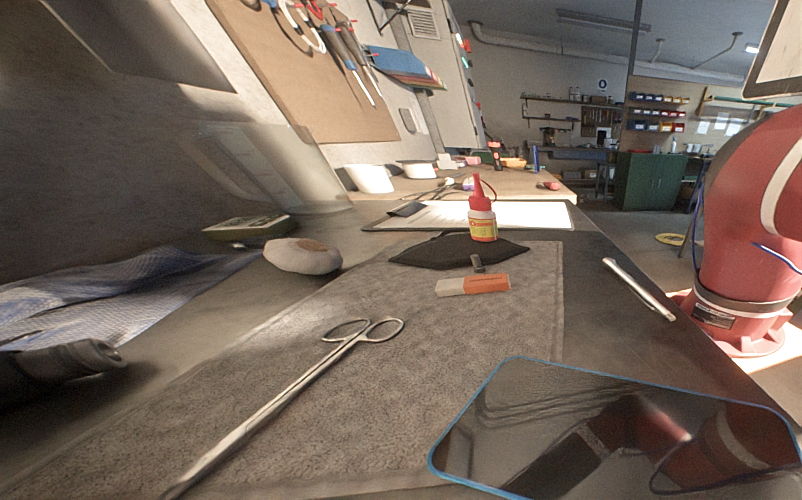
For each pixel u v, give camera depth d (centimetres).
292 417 12.5
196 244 30.6
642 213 357.1
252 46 46.5
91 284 19.3
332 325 18.5
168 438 11.5
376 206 49.7
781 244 28.2
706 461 11.0
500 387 13.7
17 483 9.8
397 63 95.0
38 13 25.8
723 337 39.7
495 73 403.9
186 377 14.3
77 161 26.6
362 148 79.4
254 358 15.6
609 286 26.2
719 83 489.4
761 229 23.4
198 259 25.0
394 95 110.8
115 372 14.8
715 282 35.9
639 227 296.4
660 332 20.1
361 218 42.5
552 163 521.9
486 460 10.6
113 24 24.1
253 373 14.6
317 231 36.3
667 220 329.7
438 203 52.6
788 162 17.3
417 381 14.7
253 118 46.3
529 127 466.6
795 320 146.6
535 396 13.4
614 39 381.7
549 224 43.1
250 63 46.8
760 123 20.0
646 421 12.4
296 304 20.6
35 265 23.4
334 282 23.8
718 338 40.2
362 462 11.0
